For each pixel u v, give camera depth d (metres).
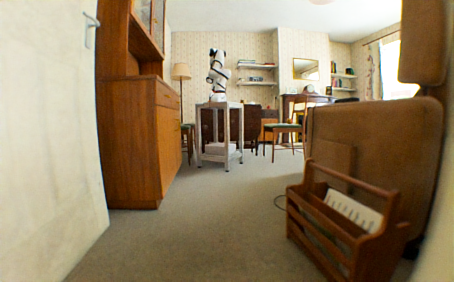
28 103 0.427
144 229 0.866
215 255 0.695
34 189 0.441
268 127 2.320
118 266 0.604
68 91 0.608
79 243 0.615
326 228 0.489
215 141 2.318
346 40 3.701
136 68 1.674
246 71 3.777
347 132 0.790
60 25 0.523
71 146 0.630
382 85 3.023
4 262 0.309
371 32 3.146
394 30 2.668
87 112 0.733
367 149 0.671
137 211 1.047
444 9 0.366
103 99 0.936
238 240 0.791
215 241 0.787
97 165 0.807
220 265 0.639
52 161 0.528
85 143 0.718
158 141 1.002
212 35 3.614
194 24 3.285
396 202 0.365
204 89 3.754
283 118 3.558
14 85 0.376
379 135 0.609
